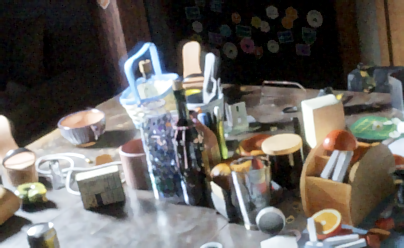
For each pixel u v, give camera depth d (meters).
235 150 2.338
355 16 3.735
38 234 1.836
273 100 2.705
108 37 3.083
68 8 4.825
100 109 2.908
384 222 1.825
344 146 1.850
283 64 4.071
